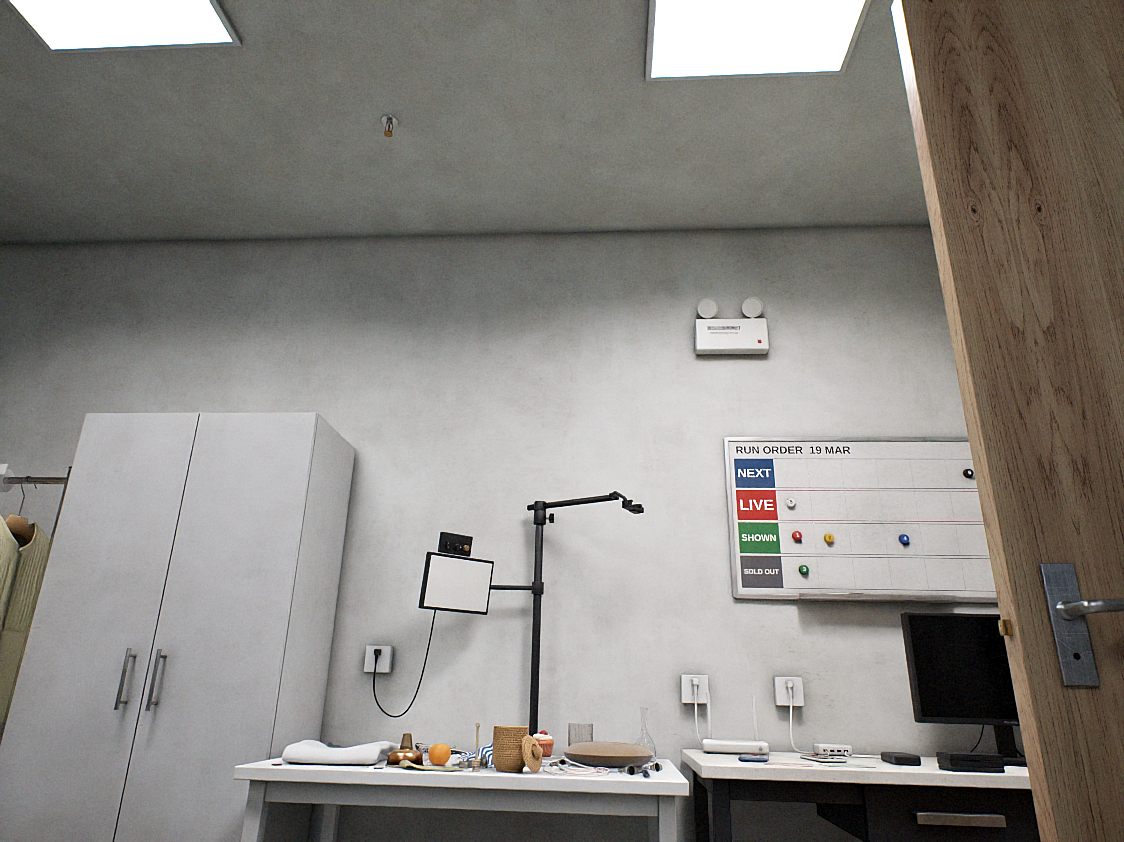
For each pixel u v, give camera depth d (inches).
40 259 129.72
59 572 92.49
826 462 106.52
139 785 83.19
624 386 113.38
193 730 84.80
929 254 117.37
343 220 122.14
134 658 88.13
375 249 125.34
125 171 111.78
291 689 89.55
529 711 98.31
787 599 100.67
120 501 95.19
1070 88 49.03
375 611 104.34
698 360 113.98
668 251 121.04
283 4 83.71
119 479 96.26
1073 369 42.34
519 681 99.70
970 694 88.54
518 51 89.05
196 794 82.43
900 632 98.33
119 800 82.80
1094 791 35.10
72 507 95.38
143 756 84.22
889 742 93.92
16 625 97.05
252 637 87.97
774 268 118.53
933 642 90.61
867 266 117.44
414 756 76.33
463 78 93.19
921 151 49.30
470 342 117.92
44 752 85.16
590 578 103.74
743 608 100.85
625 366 114.52
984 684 88.92
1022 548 39.16
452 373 116.27
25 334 124.57
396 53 89.78
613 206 116.87
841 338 113.51
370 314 121.03
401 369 117.16
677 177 109.96
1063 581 38.25
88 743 85.15
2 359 123.20
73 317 125.04
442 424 113.41
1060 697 36.59
